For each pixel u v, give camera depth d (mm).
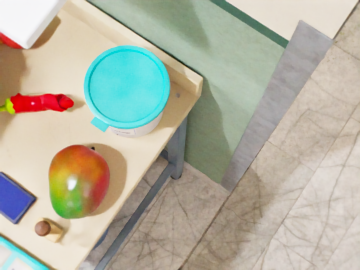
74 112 1096
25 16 601
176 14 878
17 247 1040
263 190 1937
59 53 1120
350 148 1970
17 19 600
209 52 930
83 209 997
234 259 1890
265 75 872
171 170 1693
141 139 1087
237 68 916
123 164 1077
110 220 1059
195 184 1938
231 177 1635
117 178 1072
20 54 1119
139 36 1050
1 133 1087
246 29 777
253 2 702
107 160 1079
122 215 1915
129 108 970
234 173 1567
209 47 911
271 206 1927
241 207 1925
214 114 1213
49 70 1113
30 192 1065
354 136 1979
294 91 850
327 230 1913
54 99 1061
